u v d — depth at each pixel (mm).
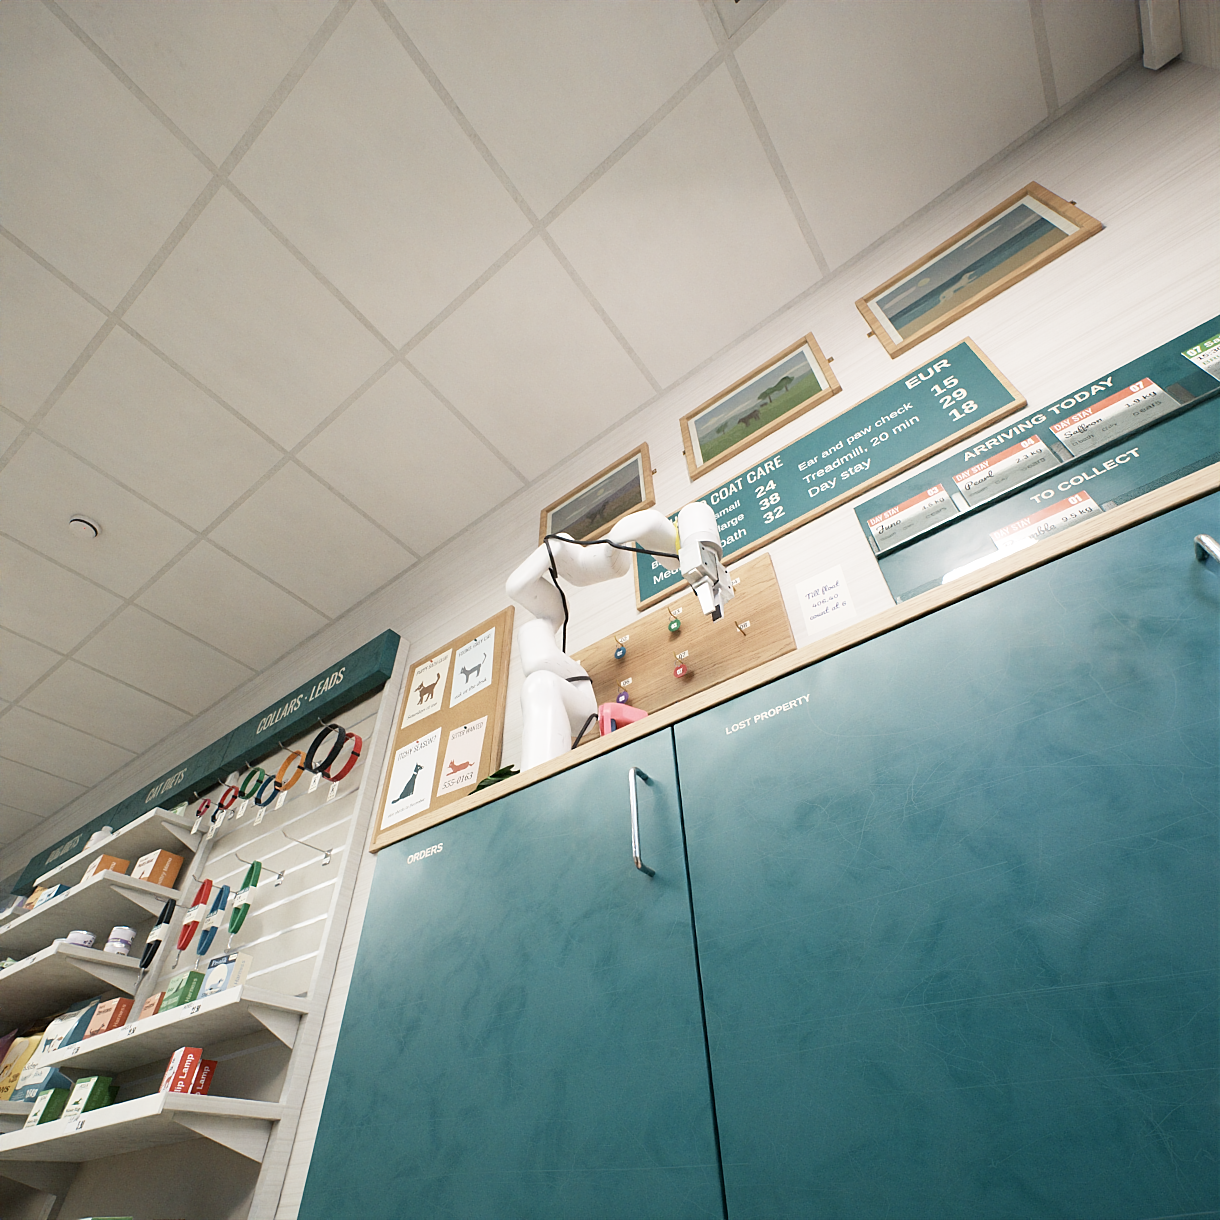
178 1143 1687
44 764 3942
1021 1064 529
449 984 949
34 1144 1612
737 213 1896
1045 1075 518
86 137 1760
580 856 927
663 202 1873
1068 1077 510
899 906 643
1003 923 585
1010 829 620
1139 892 541
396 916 1103
